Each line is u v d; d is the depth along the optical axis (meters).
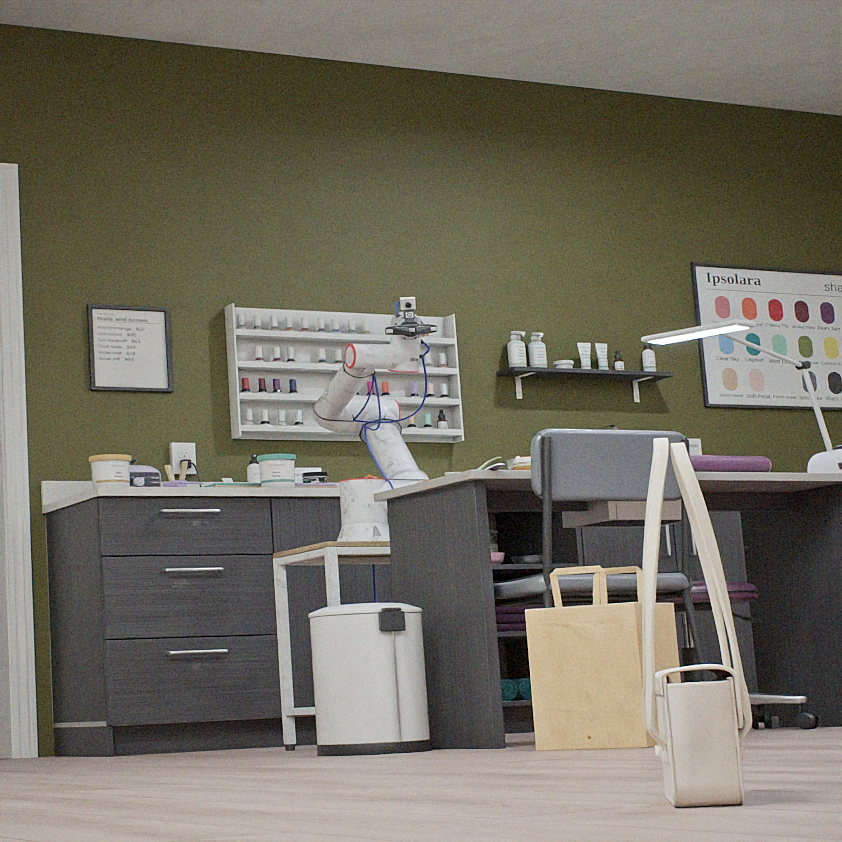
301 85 6.779
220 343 6.457
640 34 6.738
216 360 6.439
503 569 6.198
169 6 6.258
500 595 4.636
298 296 6.615
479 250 6.963
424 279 6.841
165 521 5.722
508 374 6.863
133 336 6.323
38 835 2.073
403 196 6.870
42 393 6.158
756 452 7.318
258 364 6.427
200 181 6.540
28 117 6.318
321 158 6.757
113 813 2.449
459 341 6.854
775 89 7.437
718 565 2.120
